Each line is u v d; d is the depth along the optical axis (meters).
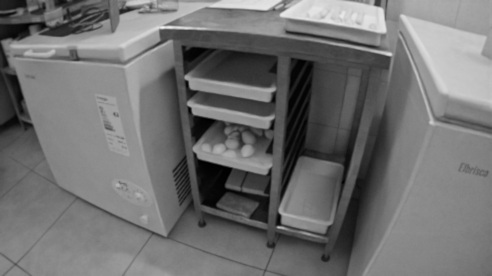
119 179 1.130
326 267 1.143
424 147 0.492
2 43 1.593
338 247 1.223
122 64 0.837
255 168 1.020
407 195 0.557
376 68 0.708
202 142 1.115
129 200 1.185
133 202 1.180
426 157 0.502
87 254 1.158
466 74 0.503
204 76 1.016
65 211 1.358
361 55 0.663
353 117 1.411
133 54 0.837
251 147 1.084
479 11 0.923
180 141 1.222
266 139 1.187
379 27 0.684
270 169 1.049
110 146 1.042
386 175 0.832
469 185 0.490
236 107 1.026
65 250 1.156
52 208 1.363
